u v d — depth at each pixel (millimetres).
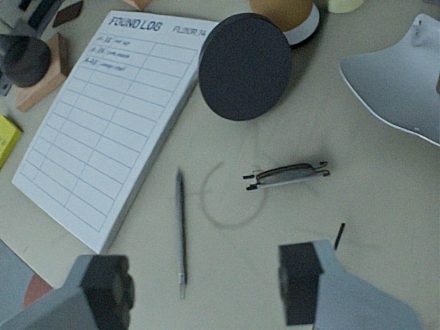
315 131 339
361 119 325
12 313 1425
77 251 403
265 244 322
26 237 446
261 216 332
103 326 95
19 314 78
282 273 101
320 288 89
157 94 414
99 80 466
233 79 330
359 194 304
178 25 442
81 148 435
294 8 327
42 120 513
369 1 363
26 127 526
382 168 303
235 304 314
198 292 331
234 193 351
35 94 519
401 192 290
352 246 292
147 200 387
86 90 470
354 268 285
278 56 321
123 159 401
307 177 317
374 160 308
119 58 465
